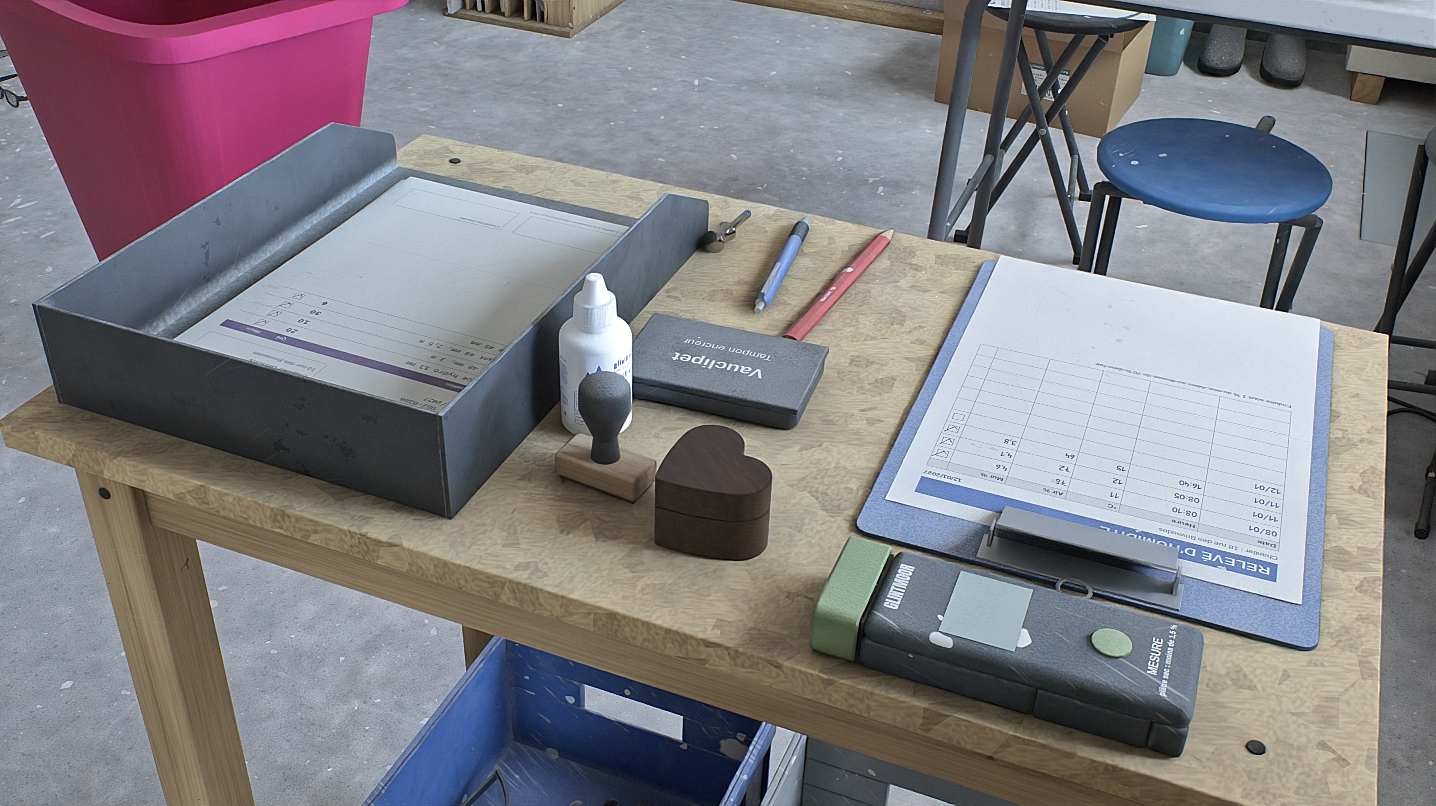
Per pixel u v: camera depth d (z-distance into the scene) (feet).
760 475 2.304
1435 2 5.336
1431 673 5.833
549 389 2.650
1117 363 2.867
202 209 2.878
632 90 10.724
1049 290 3.107
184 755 3.046
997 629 2.089
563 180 3.506
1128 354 2.898
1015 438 2.638
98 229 6.328
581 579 2.289
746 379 2.687
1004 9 8.055
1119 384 2.803
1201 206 6.028
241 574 6.085
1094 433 2.660
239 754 3.181
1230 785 1.980
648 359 2.734
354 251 3.126
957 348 2.894
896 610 2.118
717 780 4.218
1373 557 2.403
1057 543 2.389
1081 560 2.349
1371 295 8.470
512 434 2.546
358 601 5.970
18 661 5.617
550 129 10.073
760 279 3.127
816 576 2.314
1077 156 9.235
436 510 2.403
